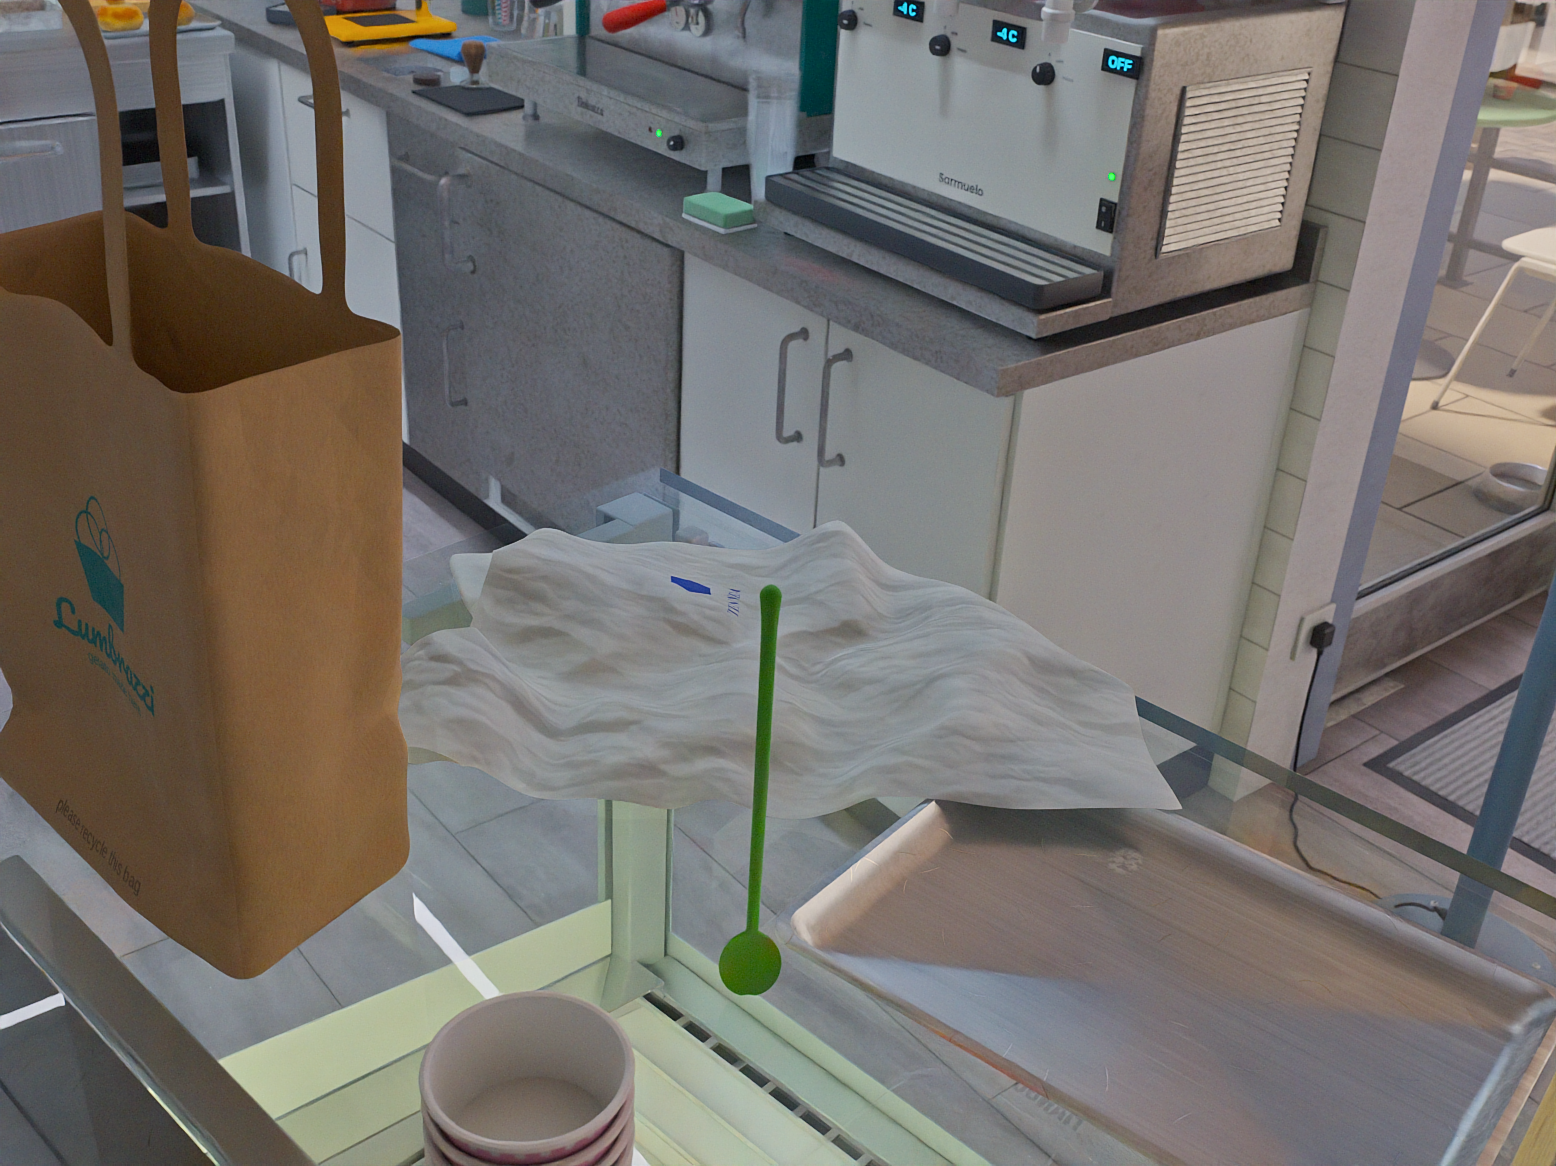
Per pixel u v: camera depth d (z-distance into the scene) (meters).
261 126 3.697
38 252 0.653
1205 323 2.224
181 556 0.539
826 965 0.624
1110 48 1.988
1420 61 2.193
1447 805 2.773
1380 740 2.941
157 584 0.565
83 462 0.602
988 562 2.157
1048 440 2.112
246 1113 0.582
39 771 0.688
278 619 0.569
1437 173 2.337
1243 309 2.267
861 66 2.344
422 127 3.016
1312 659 2.719
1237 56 2.049
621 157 2.756
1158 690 2.551
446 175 3.047
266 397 0.535
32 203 3.351
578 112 2.713
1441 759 2.889
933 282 2.145
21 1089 0.586
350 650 0.607
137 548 0.572
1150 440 2.256
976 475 2.120
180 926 0.625
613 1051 0.480
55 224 0.655
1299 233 2.337
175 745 0.596
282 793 0.592
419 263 3.246
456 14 3.778
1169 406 2.251
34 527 0.635
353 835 0.635
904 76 2.281
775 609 0.536
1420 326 2.487
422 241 3.209
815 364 2.325
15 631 0.675
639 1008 1.135
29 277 0.653
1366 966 0.659
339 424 0.565
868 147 2.378
